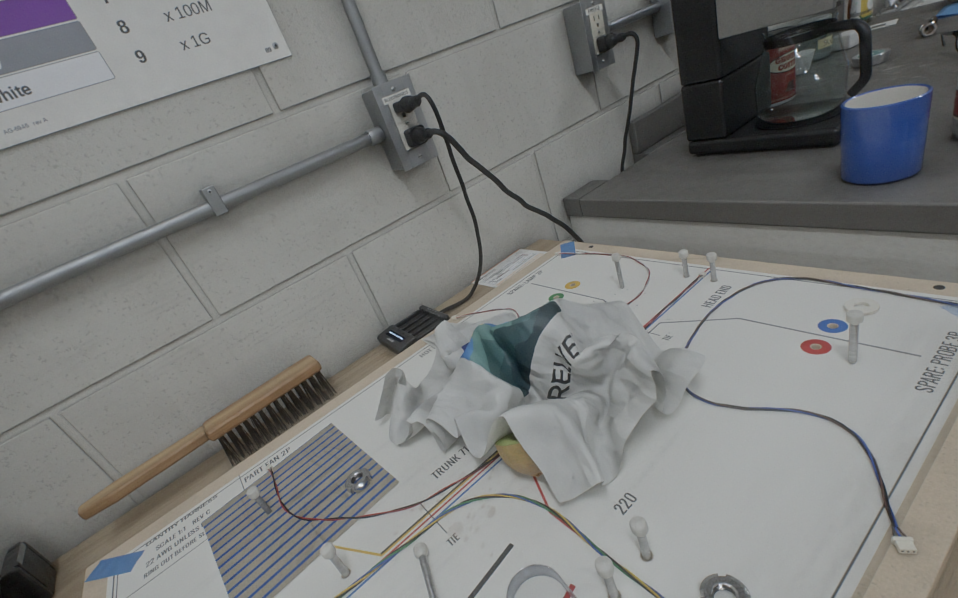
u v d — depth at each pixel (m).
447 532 0.379
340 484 0.471
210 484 0.550
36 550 0.559
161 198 0.560
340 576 0.378
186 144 0.564
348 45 0.646
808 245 0.624
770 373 0.405
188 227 0.582
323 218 0.675
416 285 0.786
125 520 0.577
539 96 0.855
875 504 0.289
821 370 0.389
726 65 0.770
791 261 0.653
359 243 0.717
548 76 0.858
